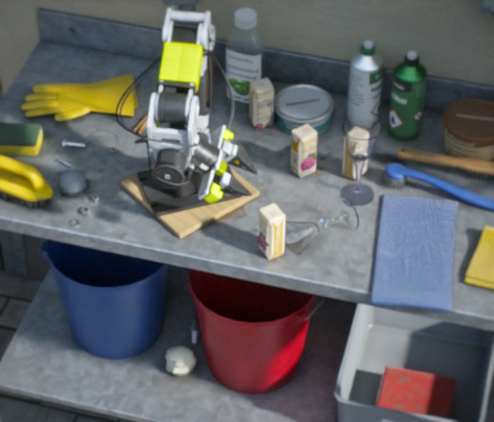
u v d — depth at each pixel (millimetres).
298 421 3228
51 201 2912
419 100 2962
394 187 2932
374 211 2883
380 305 2740
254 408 3255
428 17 2963
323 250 2807
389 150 3011
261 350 3153
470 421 3221
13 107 3121
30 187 2888
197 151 2679
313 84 3150
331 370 3331
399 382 3231
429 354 3359
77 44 3266
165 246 2819
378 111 3041
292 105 3048
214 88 3161
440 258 2782
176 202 2876
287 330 3128
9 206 2903
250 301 3384
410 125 3000
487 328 2700
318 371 3330
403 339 3392
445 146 3001
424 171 2965
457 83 3039
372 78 2962
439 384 3226
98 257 3429
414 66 2919
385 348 3373
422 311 2719
